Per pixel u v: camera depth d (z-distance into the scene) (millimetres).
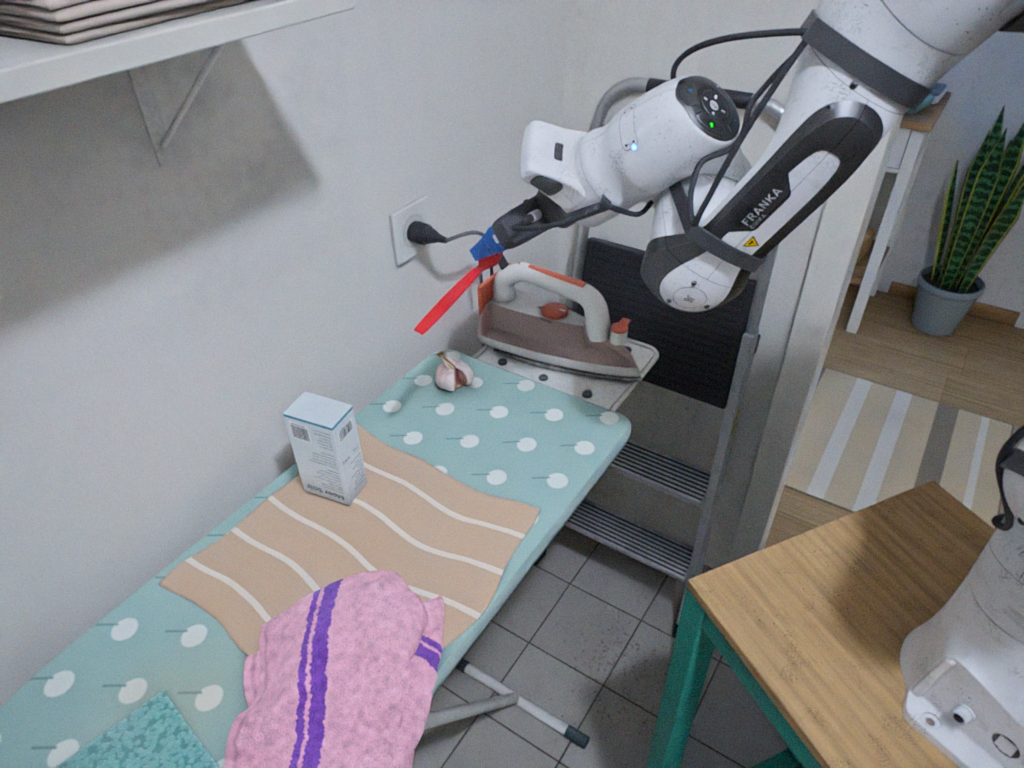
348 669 686
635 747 1526
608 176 693
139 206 715
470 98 1105
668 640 1722
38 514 735
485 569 827
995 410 2350
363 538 868
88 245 686
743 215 602
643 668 1667
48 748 678
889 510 894
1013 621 594
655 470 1557
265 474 1001
